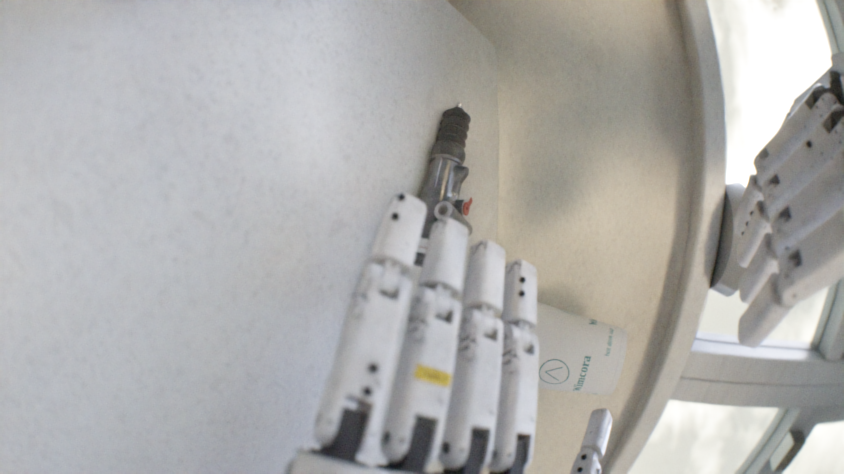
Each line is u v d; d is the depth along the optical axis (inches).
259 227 3.98
